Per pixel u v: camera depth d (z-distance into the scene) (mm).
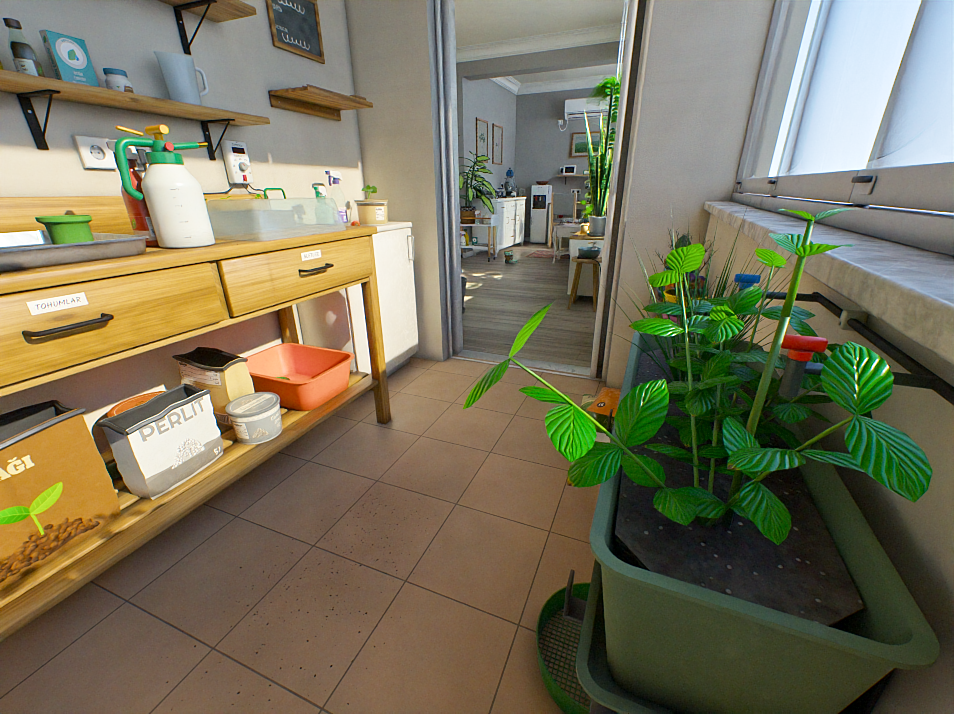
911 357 325
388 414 1948
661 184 1840
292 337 1990
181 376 1505
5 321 735
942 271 338
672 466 390
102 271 850
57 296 793
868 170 624
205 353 1564
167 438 1151
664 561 301
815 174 842
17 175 1131
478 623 1053
